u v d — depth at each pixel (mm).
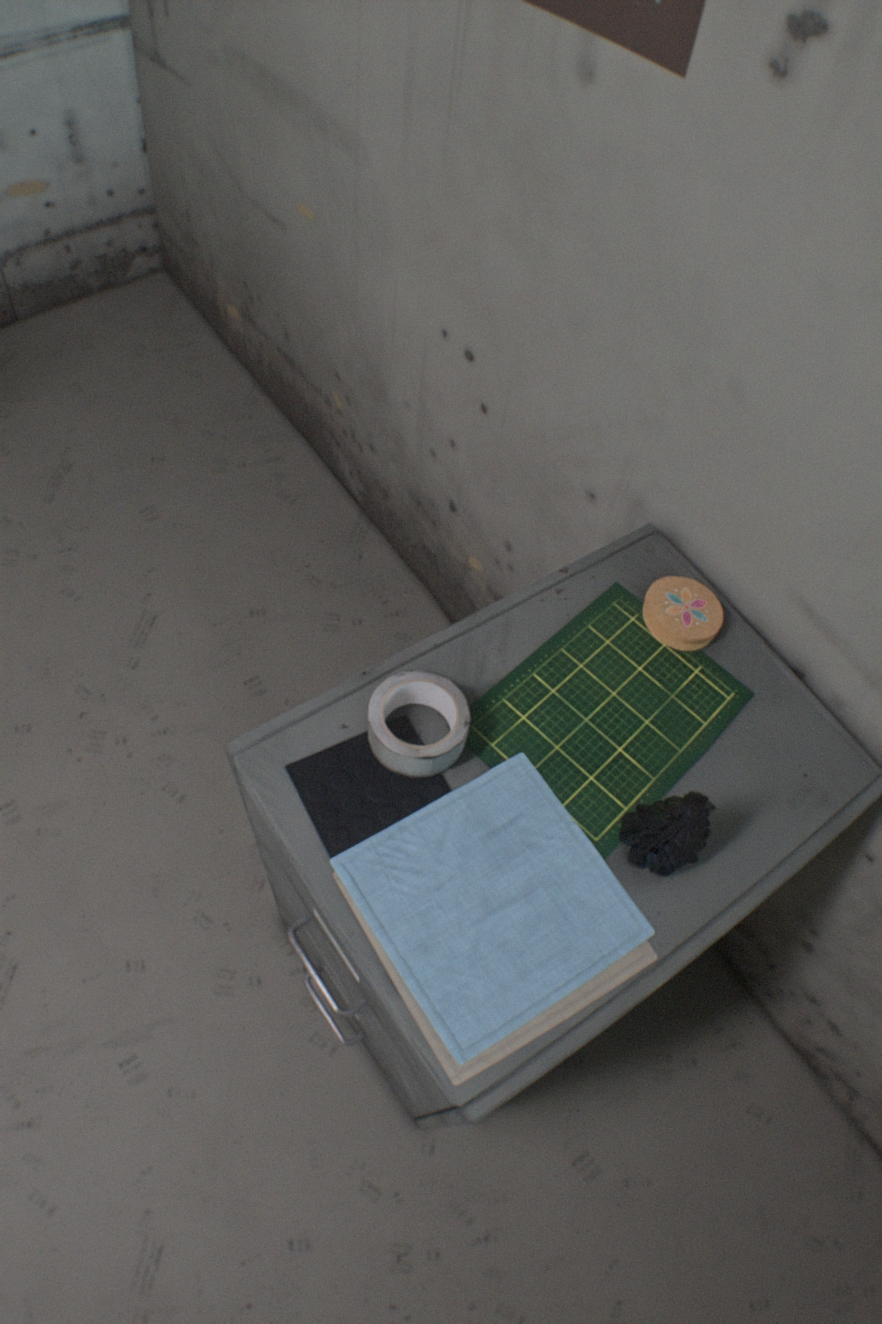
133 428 2117
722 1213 1243
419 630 1844
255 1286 1137
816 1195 1260
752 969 1425
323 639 1811
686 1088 1363
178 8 1574
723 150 746
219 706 1704
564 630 994
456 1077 720
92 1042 1326
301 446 2119
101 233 2291
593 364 1082
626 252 931
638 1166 1285
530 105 929
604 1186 1265
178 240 2279
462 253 1201
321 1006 1196
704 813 748
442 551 1747
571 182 944
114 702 1687
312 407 1990
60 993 1364
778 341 814
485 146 1036
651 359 987
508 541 1497
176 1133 1260
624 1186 1266
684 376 954
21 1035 1315
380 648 1811
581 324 1062
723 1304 1156
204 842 1546
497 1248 1200
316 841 835
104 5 1760
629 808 877
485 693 940
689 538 1084
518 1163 1280
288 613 1840
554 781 888
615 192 896
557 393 1178
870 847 1029
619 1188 1264
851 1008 1208
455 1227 1216
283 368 2035
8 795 1554
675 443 1023
